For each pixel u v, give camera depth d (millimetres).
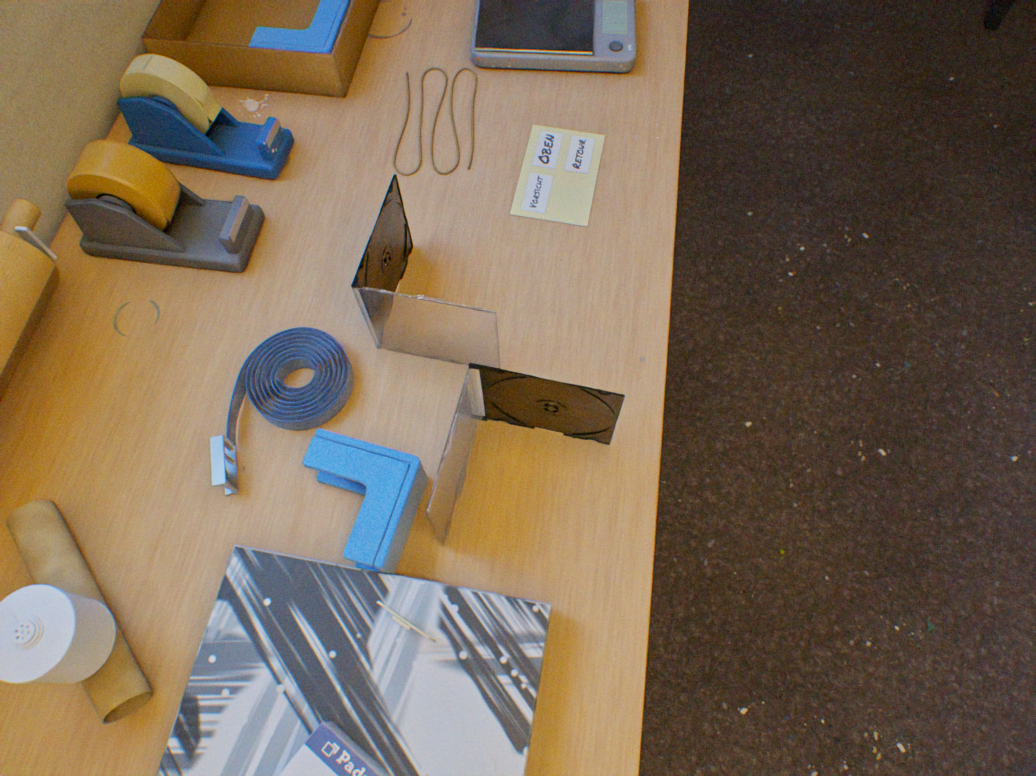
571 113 924
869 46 2237
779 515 1591
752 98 2137
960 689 1434
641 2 1017
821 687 1438
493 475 715
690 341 1780
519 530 691
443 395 752
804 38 2251
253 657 604
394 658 604
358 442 667
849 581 1529
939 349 1771
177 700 625
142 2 955
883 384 1729
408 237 811
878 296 1837
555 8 964
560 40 937
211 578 671
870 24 2282
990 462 1643
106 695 587
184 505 701
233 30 988
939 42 2248
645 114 923
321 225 847
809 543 1564
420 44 980
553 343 779
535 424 727
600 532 690
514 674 598
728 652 1468
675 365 1752
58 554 641
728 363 1754
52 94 819
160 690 629
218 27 991
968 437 1670
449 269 820
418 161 889
